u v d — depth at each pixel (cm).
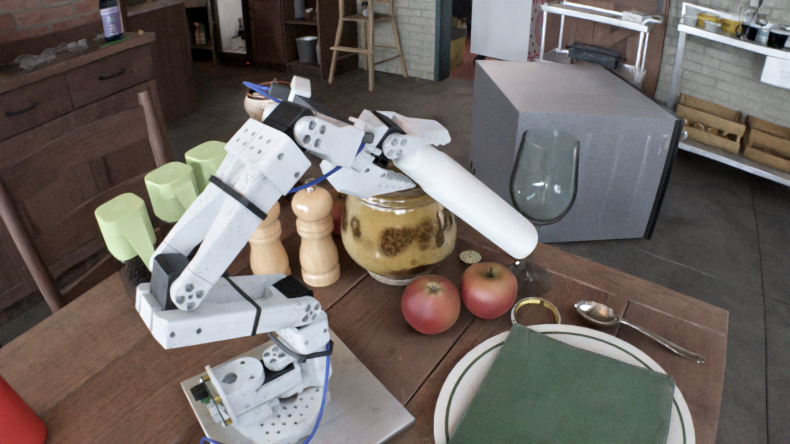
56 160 69.6
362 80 392.8
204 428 41.1
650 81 275.4
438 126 41.9
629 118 163.4
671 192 236.0
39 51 153.7
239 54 430.2
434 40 371.8
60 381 44.5
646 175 178.3
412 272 56.7
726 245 193.8
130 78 161.8
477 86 222.9
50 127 138.7
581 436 38.5
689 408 42.8
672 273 177.9
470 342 52.9
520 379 44.6
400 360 50.7
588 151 170.5
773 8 216.9
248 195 29.1
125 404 43.3
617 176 177.7
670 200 228.5
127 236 49.8
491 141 202.5
